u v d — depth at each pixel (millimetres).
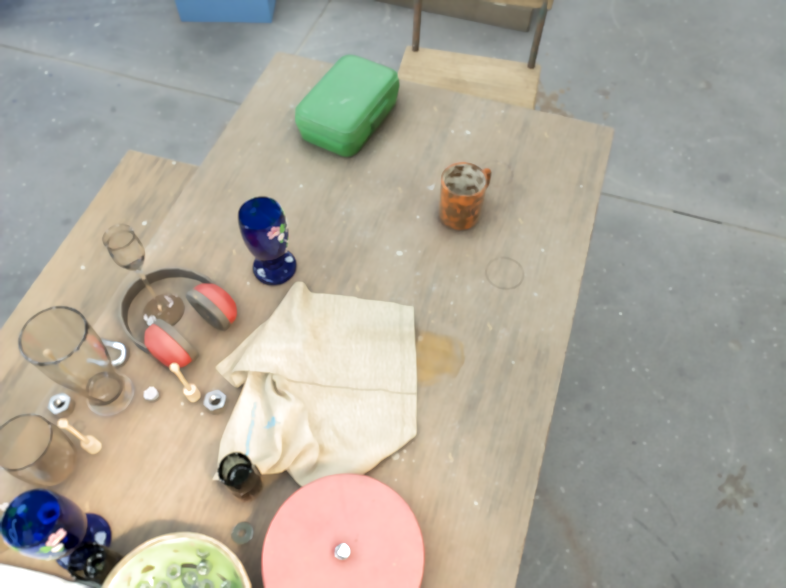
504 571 844
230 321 999
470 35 2598
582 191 1191
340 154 1230
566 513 1602
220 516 880
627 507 1610
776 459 1676
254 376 977
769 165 2225
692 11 2685
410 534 784
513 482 905
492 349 1017
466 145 1253
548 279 1087
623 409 1749
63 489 899
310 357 979
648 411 1746
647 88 2433
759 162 2233
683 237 2059
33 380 1296
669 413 1743
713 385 1787
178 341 946
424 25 2631
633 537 1572
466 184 1140
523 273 1094
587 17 2662
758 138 2294
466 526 874
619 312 1911
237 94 2409
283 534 783
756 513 1603
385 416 950
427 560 851
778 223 2090
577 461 1672
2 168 2209
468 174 1118
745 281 1970
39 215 2100
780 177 2196
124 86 2431
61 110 2361
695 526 1586
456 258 1110
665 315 1906
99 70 2484
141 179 1581
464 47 2558
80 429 945
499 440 938
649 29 2621
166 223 1149
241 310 1053
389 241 1129
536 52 1769
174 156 2241
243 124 1282
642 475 1653
